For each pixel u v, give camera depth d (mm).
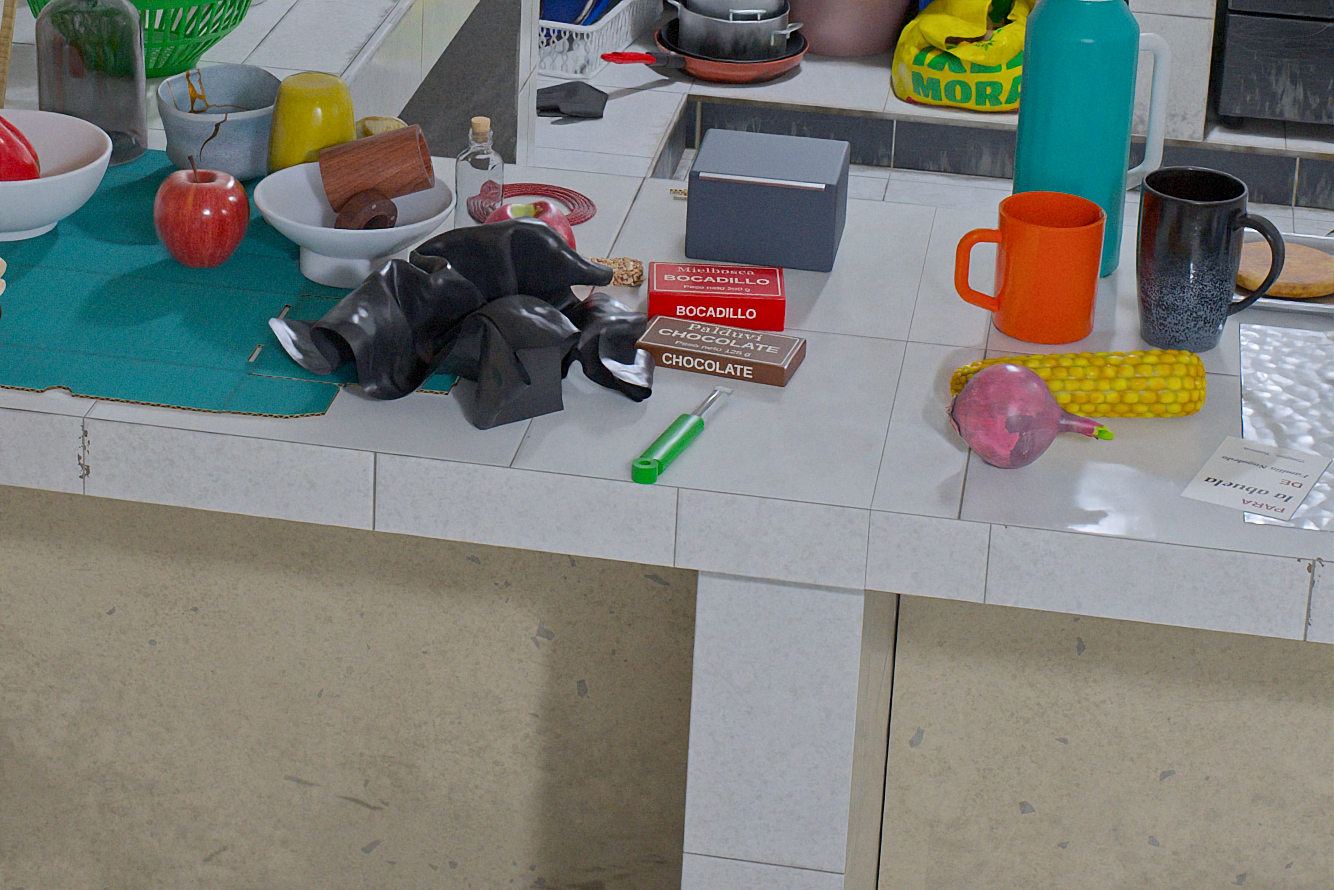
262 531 2927
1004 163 5578
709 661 2378
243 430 2371
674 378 2477
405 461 2340
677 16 6077
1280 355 2543
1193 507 2288
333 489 2359
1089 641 2787
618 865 2944
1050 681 2804
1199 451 2375
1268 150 5474
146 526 2950
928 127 5589
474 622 2907
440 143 4076
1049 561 2257
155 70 3098
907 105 5634
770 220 2679
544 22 5698
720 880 2425
